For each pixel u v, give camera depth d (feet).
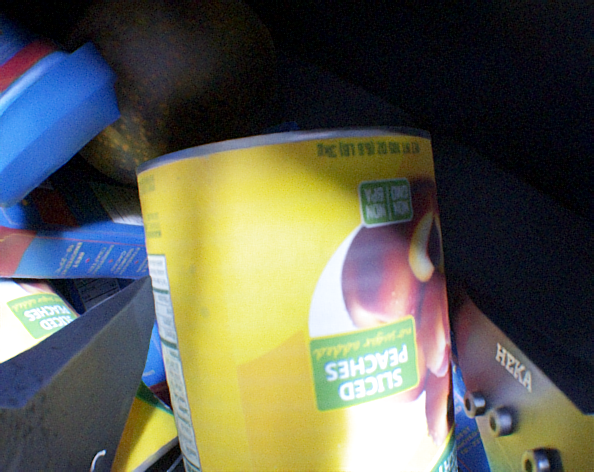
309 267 0.333
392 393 0.352
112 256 0.533
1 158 0.313
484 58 0.380
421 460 0.368
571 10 0.226
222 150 0.332
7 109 0.306
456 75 0.469
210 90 0.461
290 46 0.718
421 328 0.369
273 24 0.630
